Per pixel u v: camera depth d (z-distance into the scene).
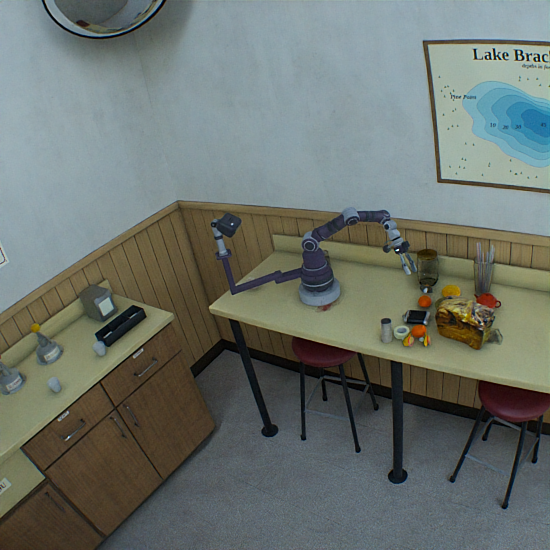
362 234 2.004
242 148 2.142
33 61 1.693
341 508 1.890
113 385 1.785
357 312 1.740
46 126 1.837
